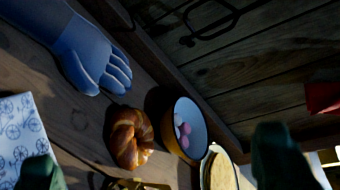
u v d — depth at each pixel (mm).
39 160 112
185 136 573
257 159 112
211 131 711
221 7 461
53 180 109
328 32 452
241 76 580
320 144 671
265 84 583
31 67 350
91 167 393
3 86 309
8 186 267
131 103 505
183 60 576
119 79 444
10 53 329
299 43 484
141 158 438
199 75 602
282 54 512
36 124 315
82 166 372
